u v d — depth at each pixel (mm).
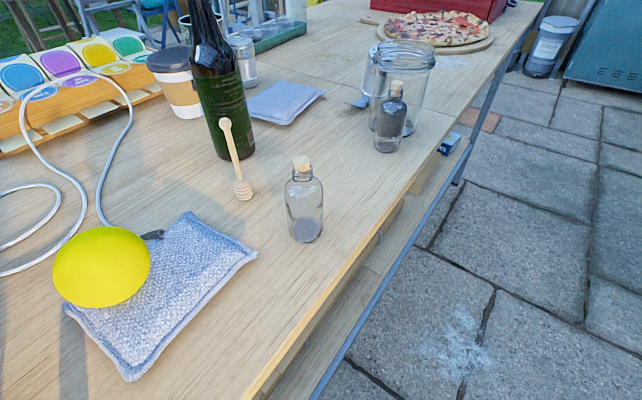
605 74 2301
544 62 2582
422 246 1383
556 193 1621
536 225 1461
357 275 944
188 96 491
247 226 345
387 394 967
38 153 433
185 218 327
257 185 396
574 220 1484
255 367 238
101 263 218
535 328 1108
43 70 480
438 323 1128
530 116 2210
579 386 973
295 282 292
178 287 265
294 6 888
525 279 1254
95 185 401
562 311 1153
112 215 361
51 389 230
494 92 1297
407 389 976
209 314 270
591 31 2214
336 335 813
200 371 237
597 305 1167
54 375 237
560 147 1924
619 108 2274
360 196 377
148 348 235
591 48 2266
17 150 458
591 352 1046
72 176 416
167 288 264
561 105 2322
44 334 260
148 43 3589
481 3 867
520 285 1234
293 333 260
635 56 2154
